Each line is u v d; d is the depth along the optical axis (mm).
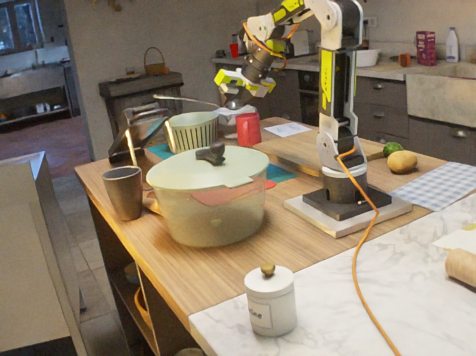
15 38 7851
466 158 2491
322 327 673
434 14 3071
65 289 1852
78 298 2157
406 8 3269
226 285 810
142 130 1362
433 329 633
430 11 3093
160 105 4291
